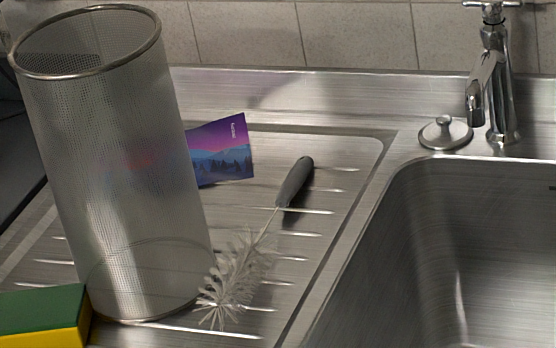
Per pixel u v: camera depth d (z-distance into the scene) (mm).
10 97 1920
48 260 1570
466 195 1624
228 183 1646
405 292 1641
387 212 1576
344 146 1676
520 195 1596
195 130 1772
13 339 1406
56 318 1404
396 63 1681
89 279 1432
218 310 1375
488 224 1634
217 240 1548
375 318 1546
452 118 1675
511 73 1564
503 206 1613
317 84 1722
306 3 1679
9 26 1874
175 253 1411
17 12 1855
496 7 1516
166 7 1760
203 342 1395
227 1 1720
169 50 1797
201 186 1653
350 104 1721
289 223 1553
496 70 1556
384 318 1574
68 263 1559
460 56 1642
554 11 1564
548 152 1574
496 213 1622
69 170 1347
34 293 1449
